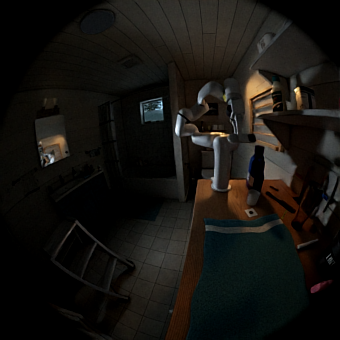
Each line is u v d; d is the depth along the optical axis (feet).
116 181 6.822
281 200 1.390
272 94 1.249
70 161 3.720
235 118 1.172
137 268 2.696
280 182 1.960
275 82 1.038
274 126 1.631
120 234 4.134
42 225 1.636
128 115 7.418
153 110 7.350
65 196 2.548
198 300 0.447
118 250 3.309
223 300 0.407
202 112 1.894
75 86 2.638
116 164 6.320
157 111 7.340
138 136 7.998
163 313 1.203
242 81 3.473
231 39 1.495
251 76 2.549
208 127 6.473
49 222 2.088
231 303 0.358
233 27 0.867
